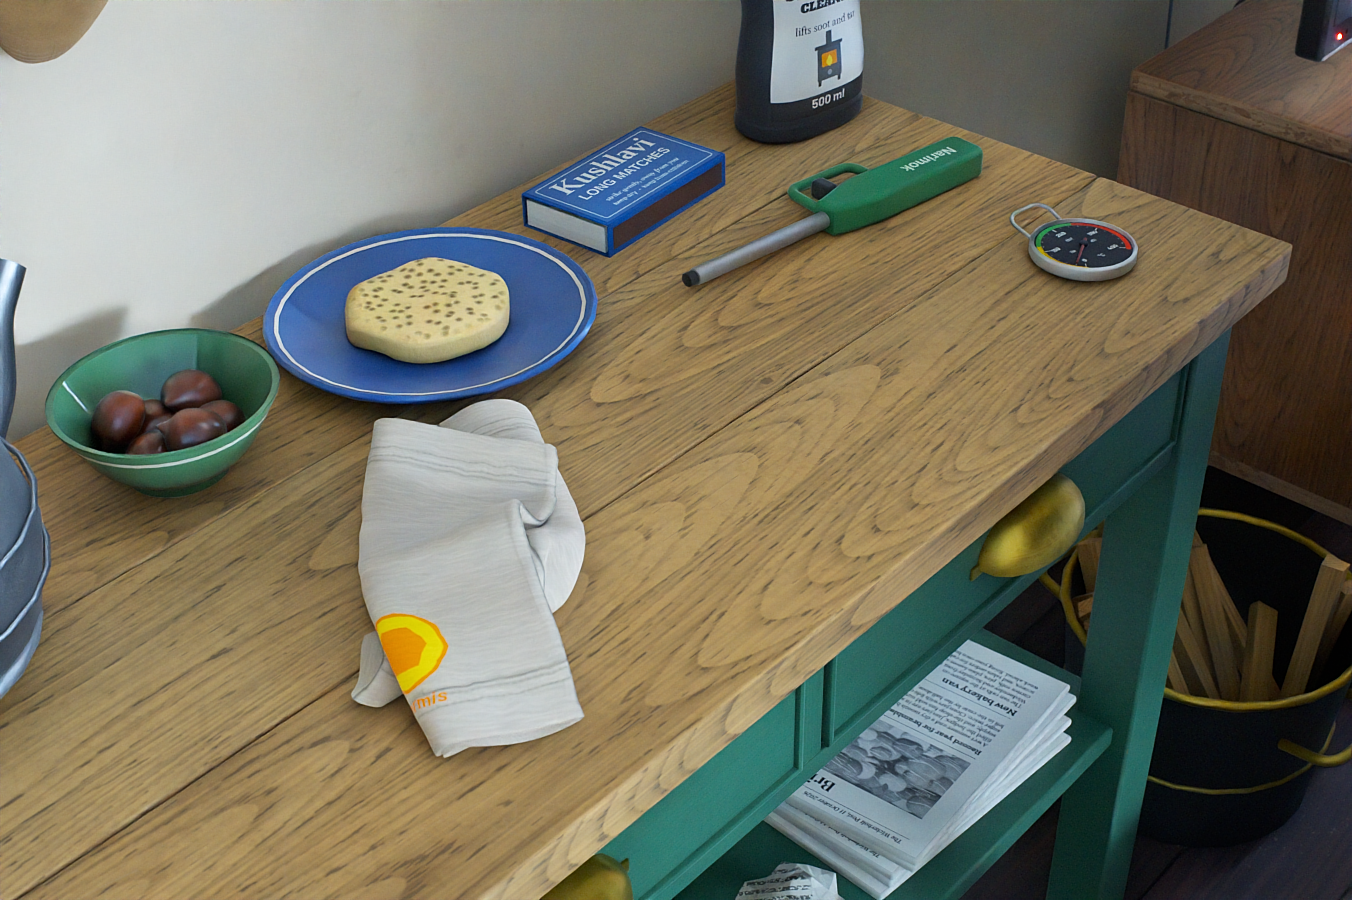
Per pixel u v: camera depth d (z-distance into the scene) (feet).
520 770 2.464
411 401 3.072
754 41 3.821
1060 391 3.175
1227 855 5.078
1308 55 5.016
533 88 3.793
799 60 3.828
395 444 2.913
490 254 3.491
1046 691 4.192
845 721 3.075
